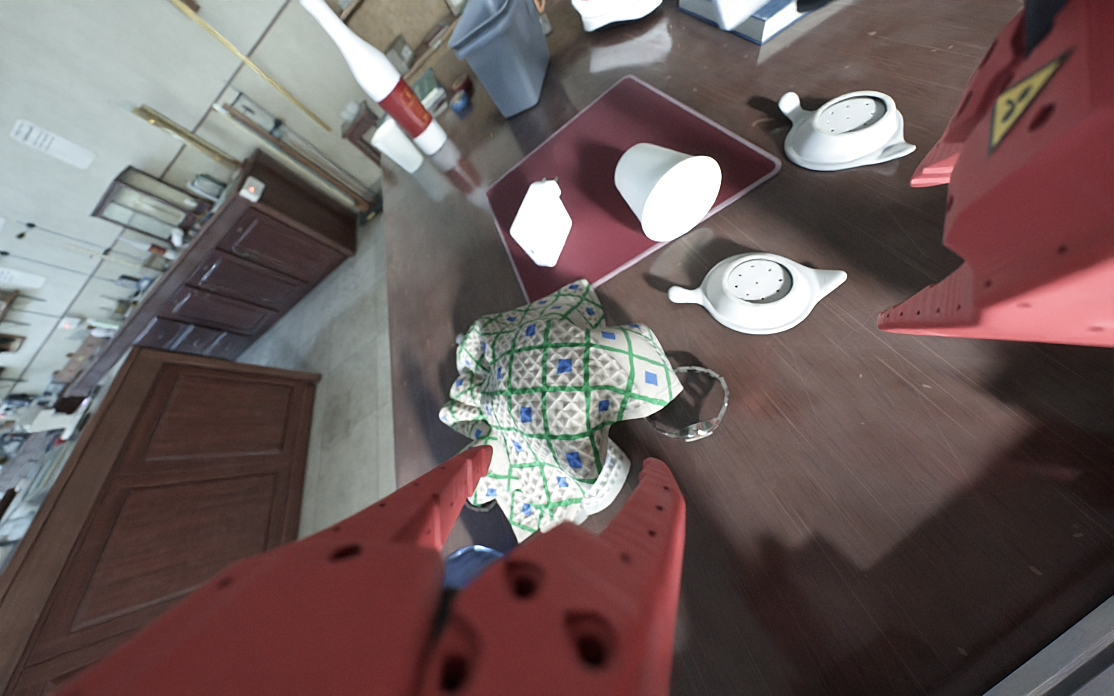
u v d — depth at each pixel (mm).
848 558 155
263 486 1544
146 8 1661
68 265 2510
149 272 2368
